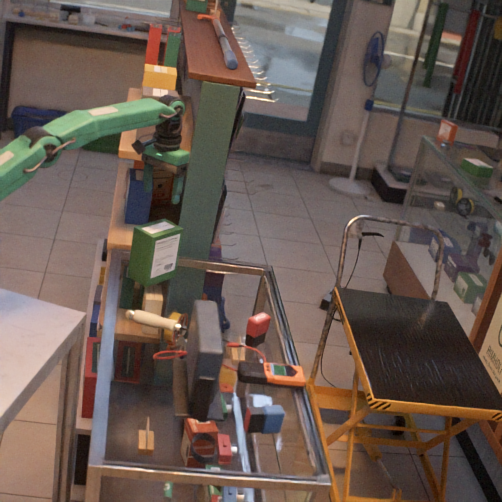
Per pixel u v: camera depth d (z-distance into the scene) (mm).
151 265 1949
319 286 4354
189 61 2106
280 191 5617
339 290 2890
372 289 4449
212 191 2153
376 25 5678
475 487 2994
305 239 4914
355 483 2898
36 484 2565
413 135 6107
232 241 4676
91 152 5617
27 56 5508
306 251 4751
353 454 3057
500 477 2827
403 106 5712
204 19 2837
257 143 6177
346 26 5710
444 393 2380
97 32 5217
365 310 2786
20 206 4553
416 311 2854
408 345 2613
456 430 2619
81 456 2552
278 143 6195
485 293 3154
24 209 4525
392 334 2663
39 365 1626
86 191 4945
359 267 4689
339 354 3734
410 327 2732
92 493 1389
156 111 1752
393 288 4272
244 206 5221
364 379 2393
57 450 1998
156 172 2473
